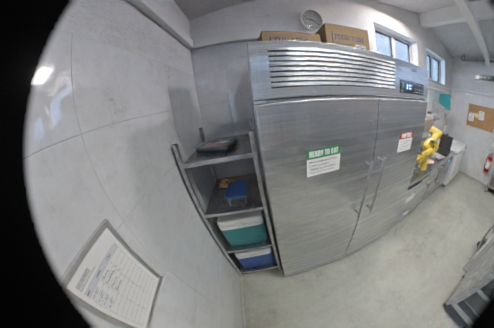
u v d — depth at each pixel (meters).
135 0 0.215
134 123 0.394
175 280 0.385
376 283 0.939
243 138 1.069
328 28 0.768
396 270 0.982
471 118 1.600
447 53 1.603
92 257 0.104
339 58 0.553
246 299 0.988
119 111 0.310
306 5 1.025
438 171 1.496
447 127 2.367
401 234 1.386
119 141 0.312
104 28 0.153
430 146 1.241
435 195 1.769
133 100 0.383
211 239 0.919
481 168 1.415
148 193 0.429
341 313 0.761
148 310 0.170
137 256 0.256
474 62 1.103
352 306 0.798
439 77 1.915
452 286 0.445
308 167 0.709
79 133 0.150
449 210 1.346
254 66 0.500
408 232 1.369
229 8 0.909
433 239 1.093
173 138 0.706
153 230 0.394
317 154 0.694
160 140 0.575
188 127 0.928
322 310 0.831
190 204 0.770
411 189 1.232
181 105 0.834
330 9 1.073
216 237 0.931
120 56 0.270
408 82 0.677
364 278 1.038
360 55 0.563
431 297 0.507
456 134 2.115
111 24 0.174
